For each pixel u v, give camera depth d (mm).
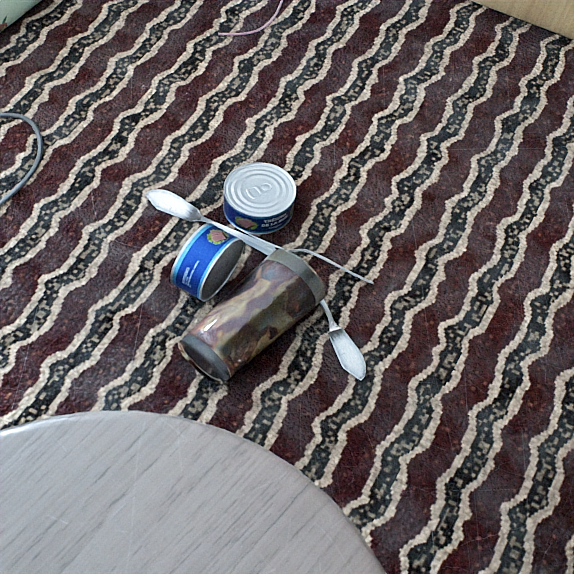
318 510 450
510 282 1066
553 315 1045
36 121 1154
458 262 1077
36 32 1240
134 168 1123
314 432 947
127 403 951
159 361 980
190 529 442
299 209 1105
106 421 468
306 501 452
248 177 1079
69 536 437
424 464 936
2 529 436
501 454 947
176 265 971
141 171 1121
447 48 1276
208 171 1128
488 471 936
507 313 1043
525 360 1011
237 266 1054
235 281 1042
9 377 958
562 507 920
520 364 1007
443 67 1255
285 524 446
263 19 1284
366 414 962
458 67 1257
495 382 993
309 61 1244
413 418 963
